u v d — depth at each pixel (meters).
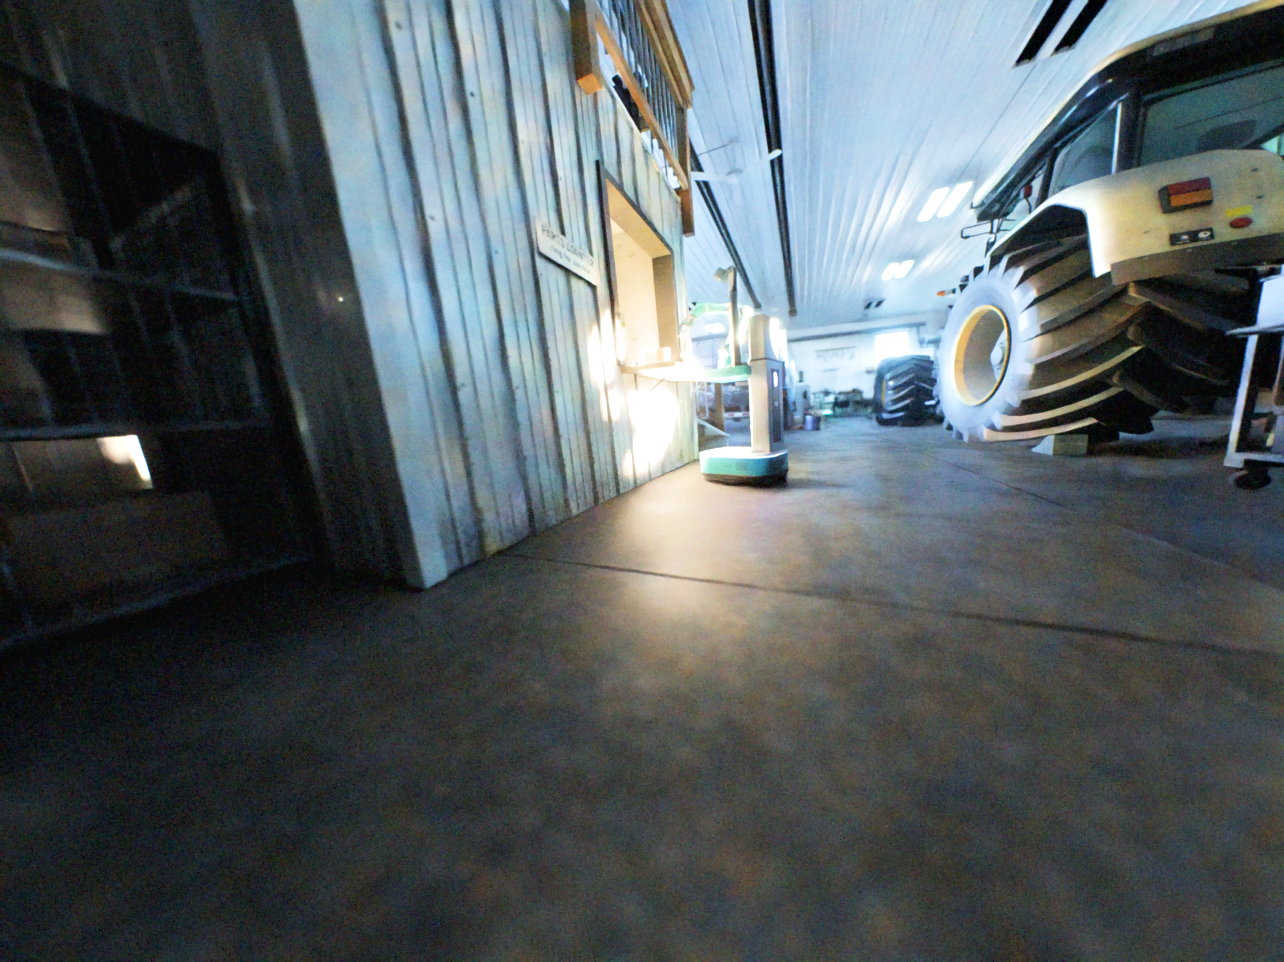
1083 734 0.451
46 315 0.975
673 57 2.583
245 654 0.713
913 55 4.034
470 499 1.118
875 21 3.654
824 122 4.916
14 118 0.773
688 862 0.344
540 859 0.353
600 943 0.294
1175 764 0.410
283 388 1.066
